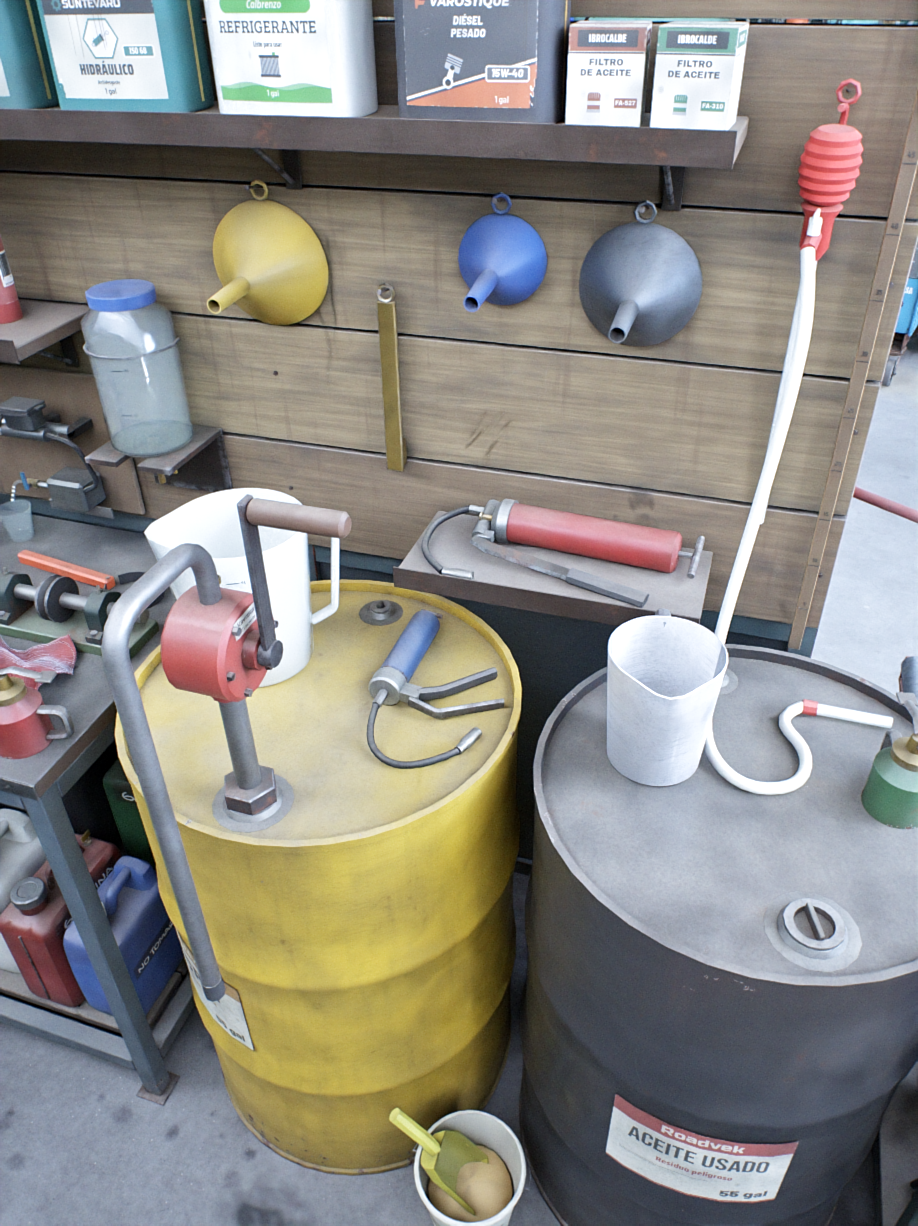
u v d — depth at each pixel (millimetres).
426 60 1020
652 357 1290
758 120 1091
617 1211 1390
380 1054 1418
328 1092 1451
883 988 981
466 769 1242
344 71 1065
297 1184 1616
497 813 1311
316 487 1599
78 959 1637
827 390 1241
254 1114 1623
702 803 1187
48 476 1765
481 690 1374
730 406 1294
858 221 1117
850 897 1065
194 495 1696
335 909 1200
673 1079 1131
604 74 998
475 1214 1456
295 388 1500
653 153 962
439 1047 1480
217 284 1438
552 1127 1441
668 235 1167
